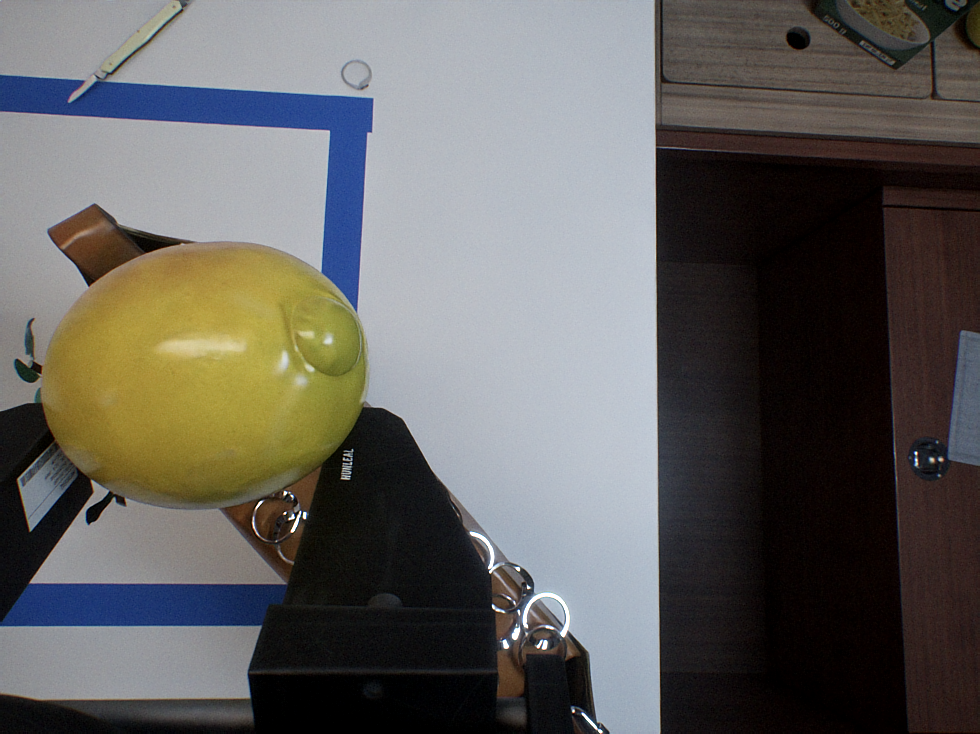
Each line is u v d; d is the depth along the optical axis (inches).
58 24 21.15
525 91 22.08
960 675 38.79
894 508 39.82
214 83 21.32
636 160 22.10
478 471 20.55
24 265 20.23
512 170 21.74
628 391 21.19
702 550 55.10
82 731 3.69
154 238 12.86
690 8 36.24
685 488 55.58
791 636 50.94
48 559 19.34
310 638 4.49
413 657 4.39
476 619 4.69
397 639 4.51
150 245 13.66
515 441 20.74
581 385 21.10
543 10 22.46
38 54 20.99
